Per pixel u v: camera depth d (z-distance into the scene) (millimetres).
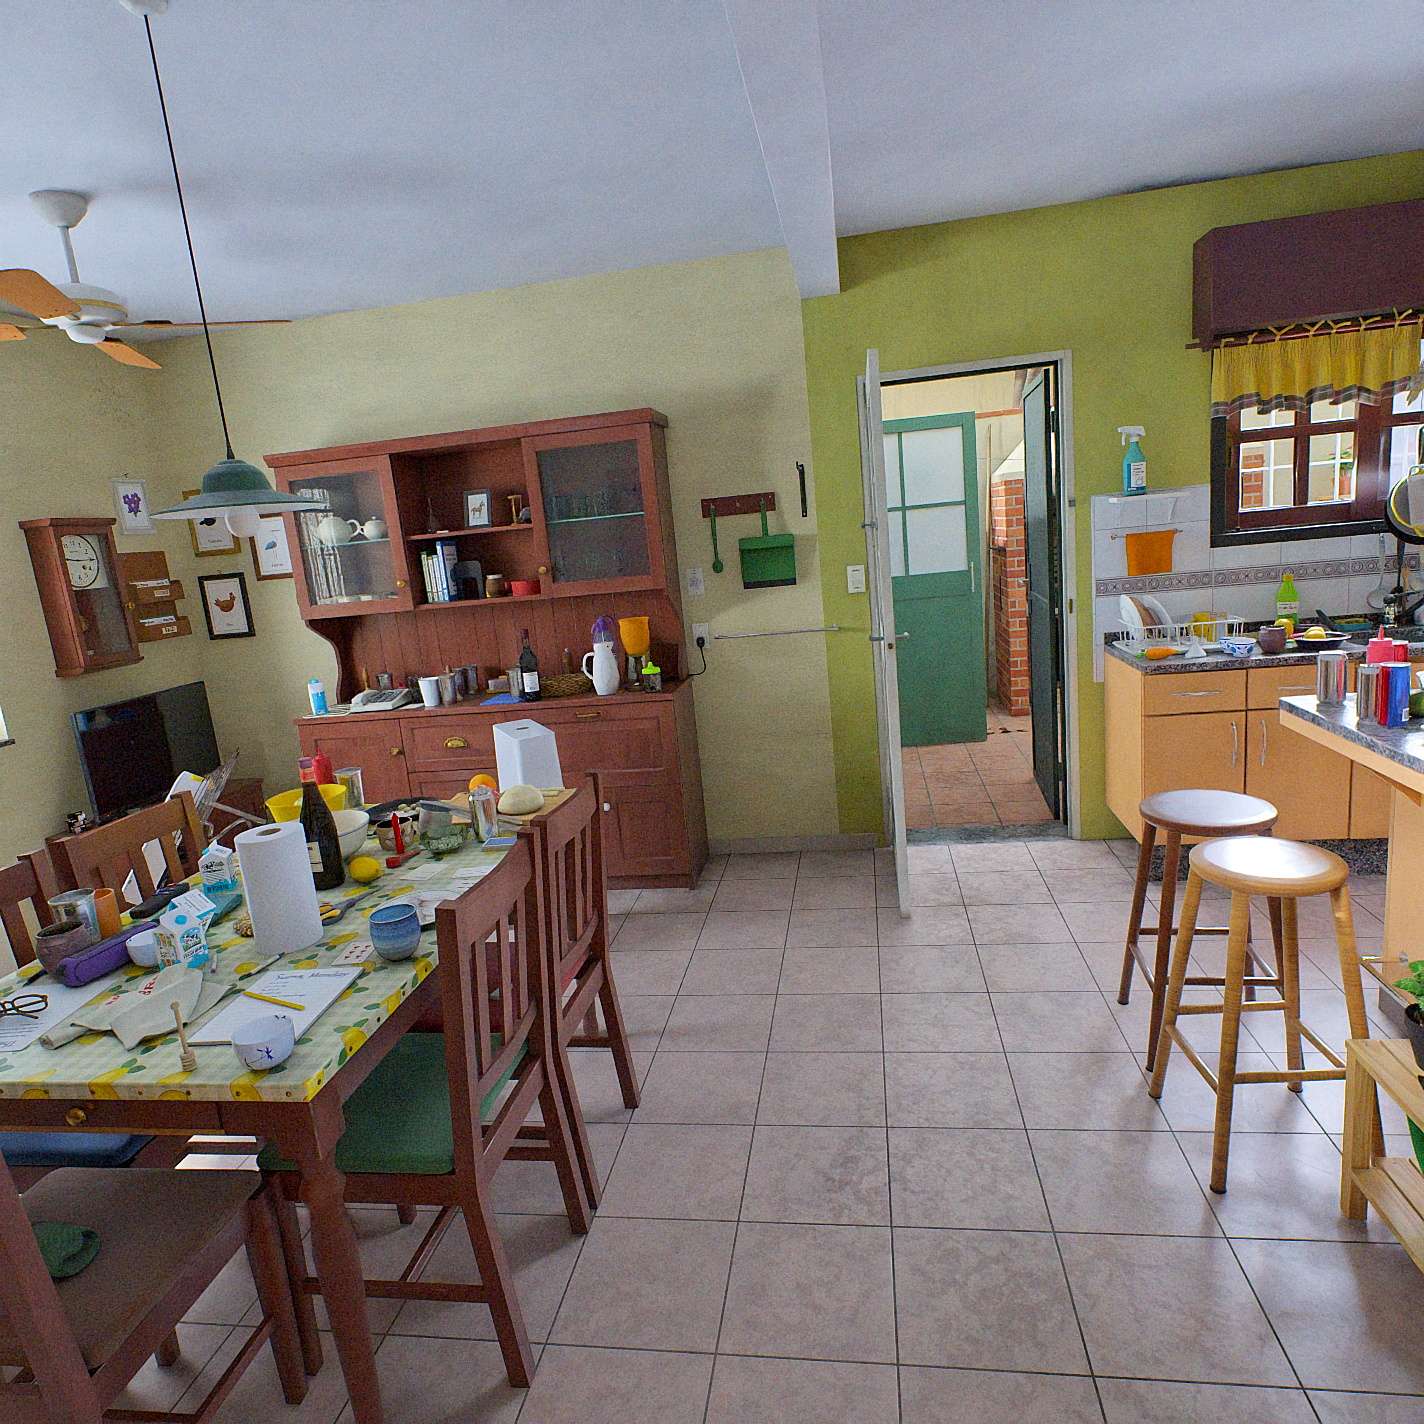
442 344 4022
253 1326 1862
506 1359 1658
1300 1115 2172
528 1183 2201
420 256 3409
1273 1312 1668
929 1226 1947
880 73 2345
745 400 3871
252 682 4516
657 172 2841
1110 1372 1585
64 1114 1489
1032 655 4829
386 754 3980
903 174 3064
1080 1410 1525
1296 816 3342
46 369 3758
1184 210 3476
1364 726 2109
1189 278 3521
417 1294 1667
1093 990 2807
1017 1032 2625
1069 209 3536
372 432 4155
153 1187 1585
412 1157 1602
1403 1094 1643
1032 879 3669
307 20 1877
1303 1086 2273
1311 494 6508
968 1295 1768
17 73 1963
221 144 2375
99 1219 1521
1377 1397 1498
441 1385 1687
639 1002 3006
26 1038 1547
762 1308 1785
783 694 4111
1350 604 3664
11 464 3575
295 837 1786
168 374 4249
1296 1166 2013
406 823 2368
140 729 3816
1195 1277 1758
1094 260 3559
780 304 3770
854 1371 1634
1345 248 3250
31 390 3683
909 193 3253
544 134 2502
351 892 2089
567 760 3847
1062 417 3732
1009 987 2872
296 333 4114
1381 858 3388
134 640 3955
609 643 3793
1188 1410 1507
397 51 2023
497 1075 1686
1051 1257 1837
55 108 2119
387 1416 1637
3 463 3542
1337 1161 2016
